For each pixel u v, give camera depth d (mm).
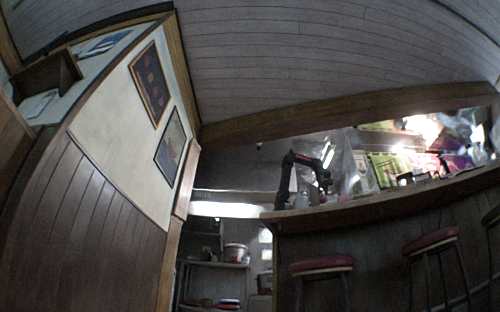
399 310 740
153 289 1305
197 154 2381
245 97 2427
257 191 3069
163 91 1566
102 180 889
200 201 3727
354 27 1596
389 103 1979
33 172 463
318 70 2064
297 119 2306
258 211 4289
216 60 2041
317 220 1082
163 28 1415
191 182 2158
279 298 1063
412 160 2559
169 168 1762
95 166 831
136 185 1228
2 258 262
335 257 698
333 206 974
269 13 1607
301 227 1182
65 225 609
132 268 1081
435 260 801
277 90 2318
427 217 978
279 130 2382
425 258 555
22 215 392
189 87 2232
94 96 796
